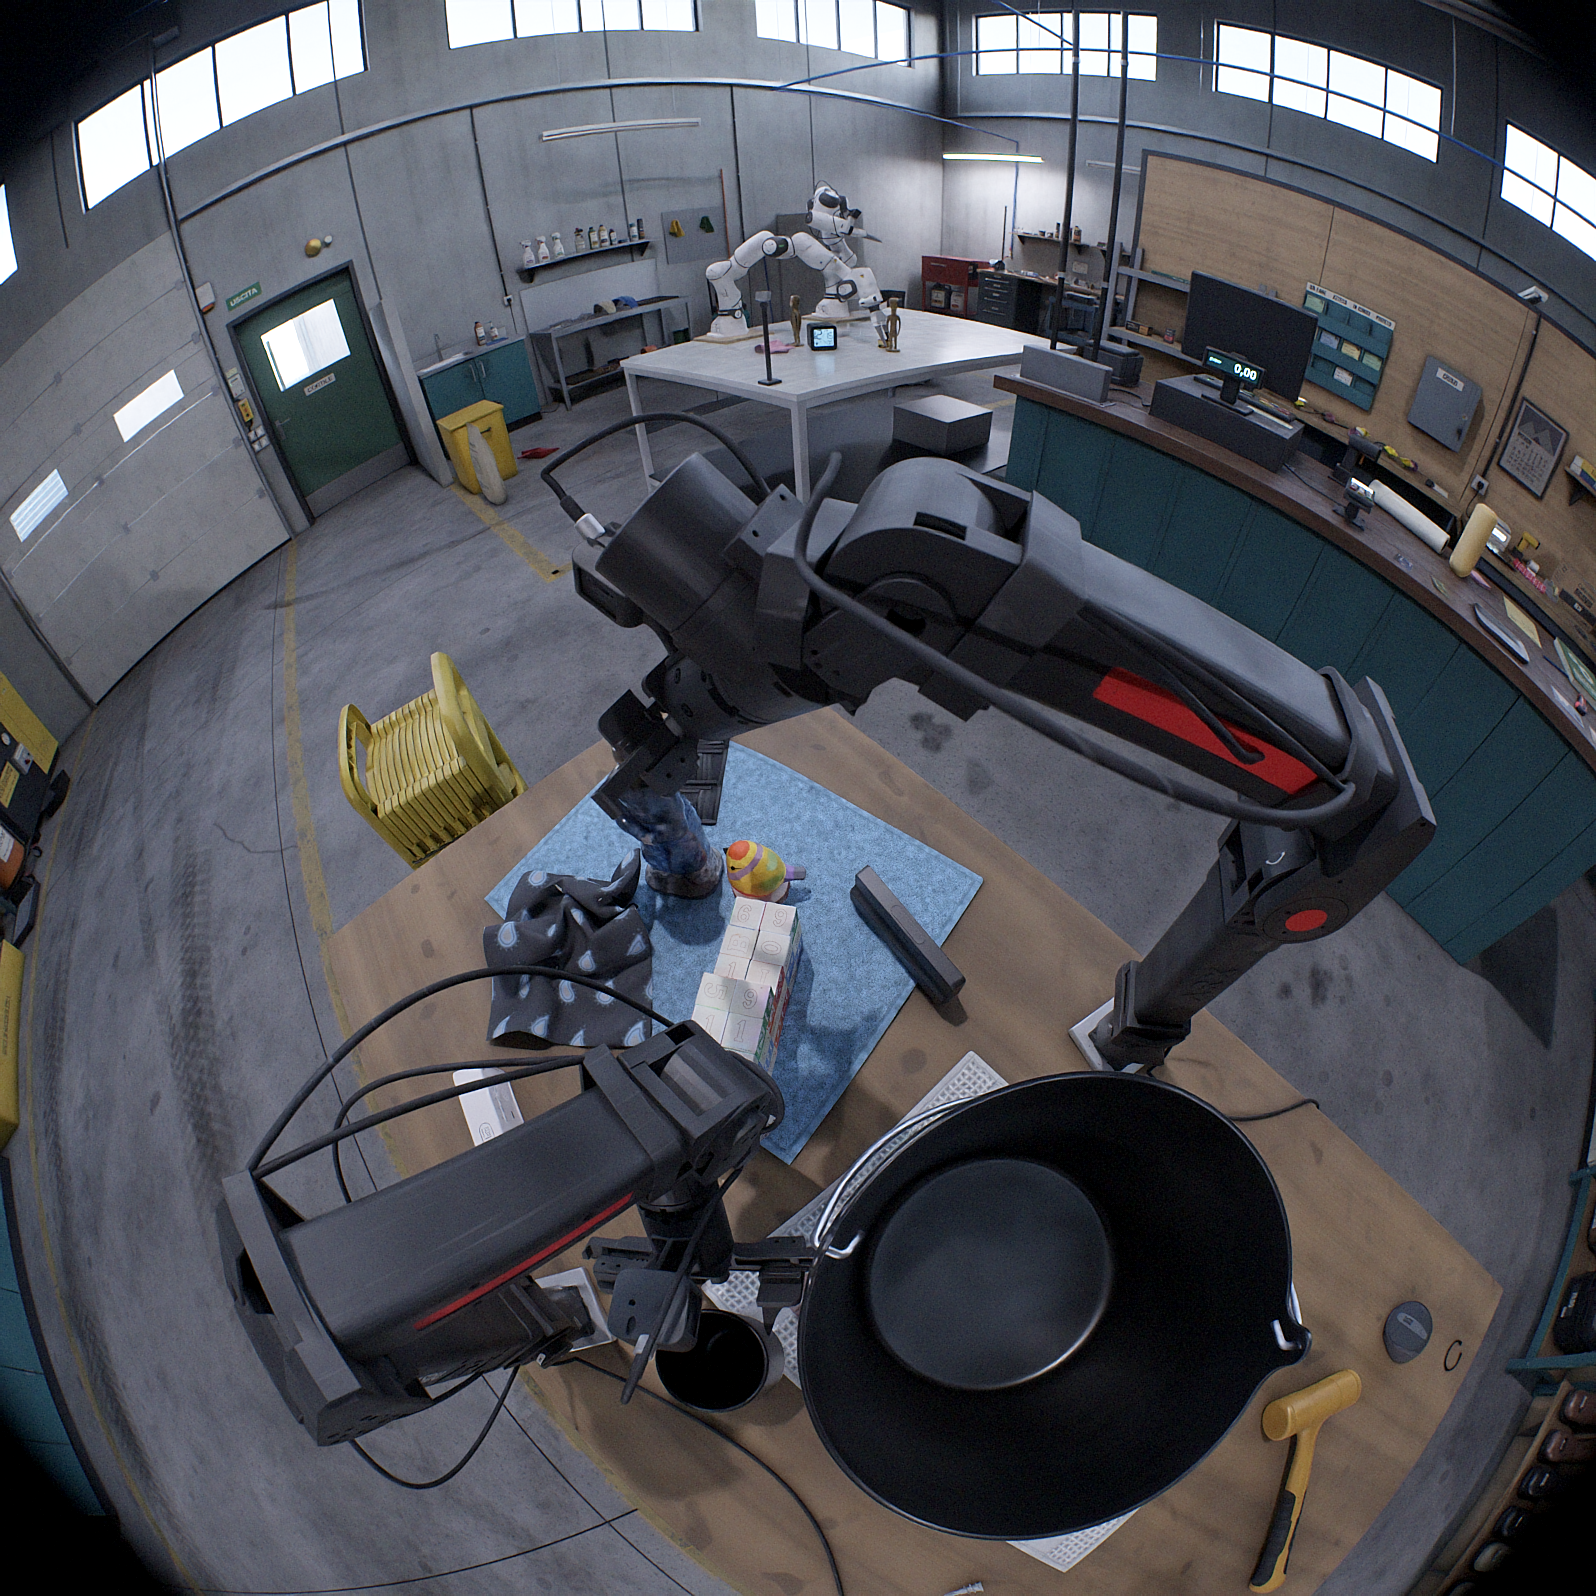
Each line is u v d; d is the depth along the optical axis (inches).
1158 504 56.91
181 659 106.74
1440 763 41.48
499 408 121.66
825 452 107.87
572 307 164.73
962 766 69.43
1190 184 66.20
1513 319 29.25
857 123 162.68
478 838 28.65
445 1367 6.55
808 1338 9.83
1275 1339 7.17
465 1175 6.95
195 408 88.01
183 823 68.69
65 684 88.26
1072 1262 15.87
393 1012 7.60
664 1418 12.79
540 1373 13.45
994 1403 12.14
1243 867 11.01
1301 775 7.22
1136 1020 16.25
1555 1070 31.07
